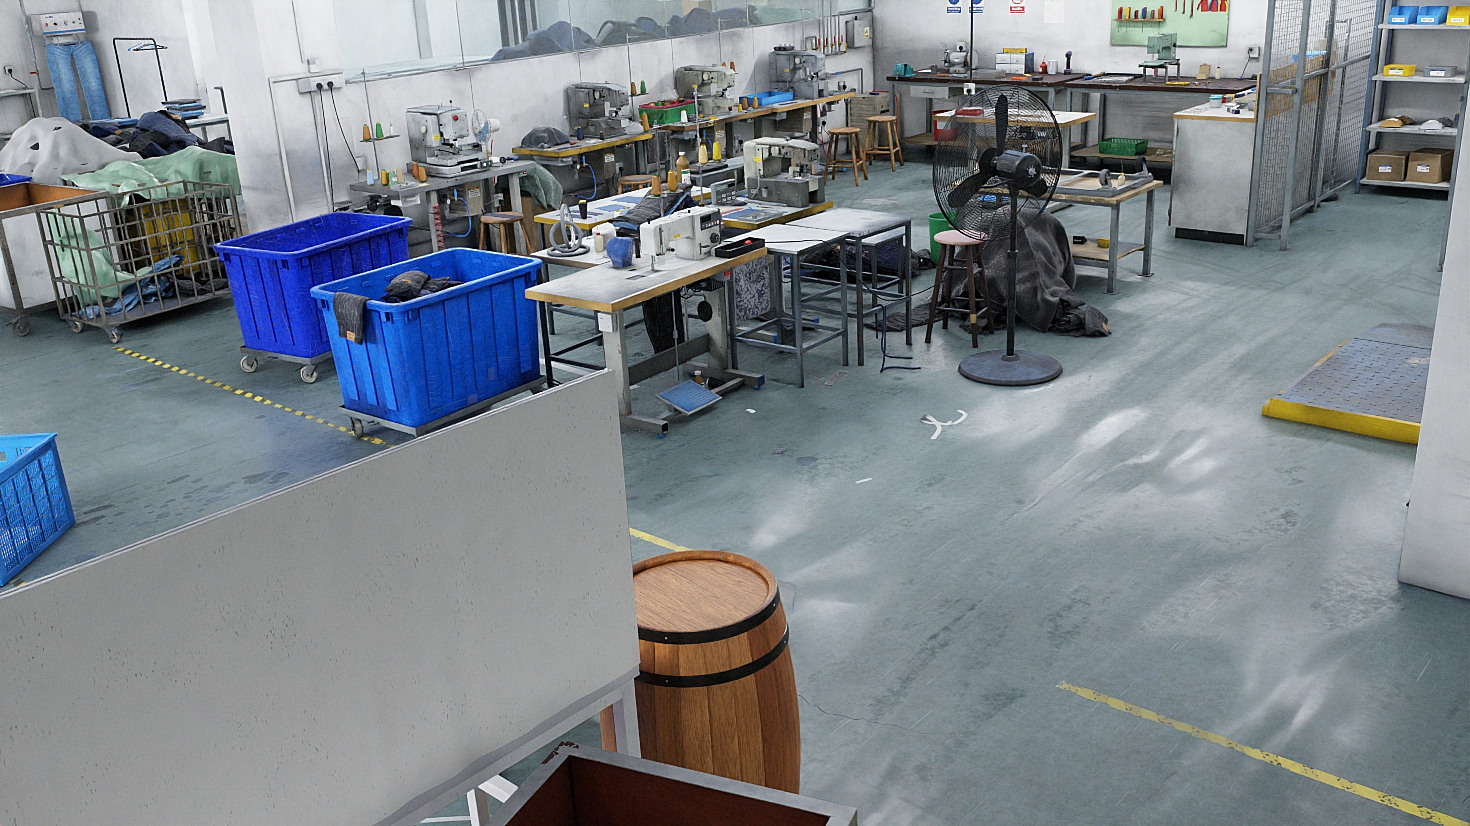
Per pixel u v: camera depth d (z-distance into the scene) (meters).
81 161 10.304
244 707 2.139
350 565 2.244
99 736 1.962
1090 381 6.732
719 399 6.611
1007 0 12.653
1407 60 10.484
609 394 2.638
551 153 10.091
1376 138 10.778
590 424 2.612
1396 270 8.407
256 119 8.832
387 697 2.366
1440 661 4.104
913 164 12.995
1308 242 9.213
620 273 6.312
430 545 2.370
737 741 3.020
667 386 7.019
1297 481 5.438
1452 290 4.194
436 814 3.658
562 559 2.634
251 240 7.579
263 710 2.170
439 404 6.232
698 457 6.046
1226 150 9.103
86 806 1.965
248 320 7.459
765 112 11.749
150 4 14.225
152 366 7.889
